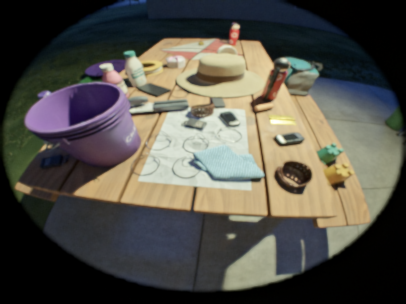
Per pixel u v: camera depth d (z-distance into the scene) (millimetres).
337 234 842
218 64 583
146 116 525
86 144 290
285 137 445
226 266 752
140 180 364
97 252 775
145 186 354
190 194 342
